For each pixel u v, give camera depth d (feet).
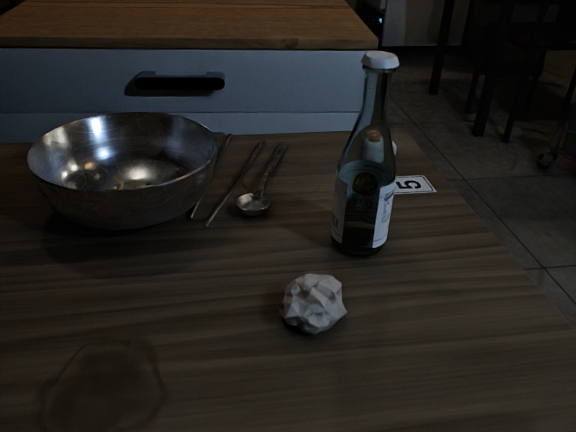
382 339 1.511
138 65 3.409
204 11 3.992
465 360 1.454
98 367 1.397
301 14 3.997
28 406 1.292
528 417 1.305
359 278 1.738
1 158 2.377
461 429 1.271
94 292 1.645
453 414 1.306
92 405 1.299
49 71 3.388
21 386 1.341
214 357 1.438
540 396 1.359
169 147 2.221
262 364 1.423
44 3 4.075
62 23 3.565
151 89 3.369
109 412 1.284
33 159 1.879
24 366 1.395
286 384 1.369
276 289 1.680
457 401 1.339
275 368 1.412
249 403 1.317
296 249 1.862
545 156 7.534
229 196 2.154
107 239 1.881
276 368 1.412
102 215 1.720
